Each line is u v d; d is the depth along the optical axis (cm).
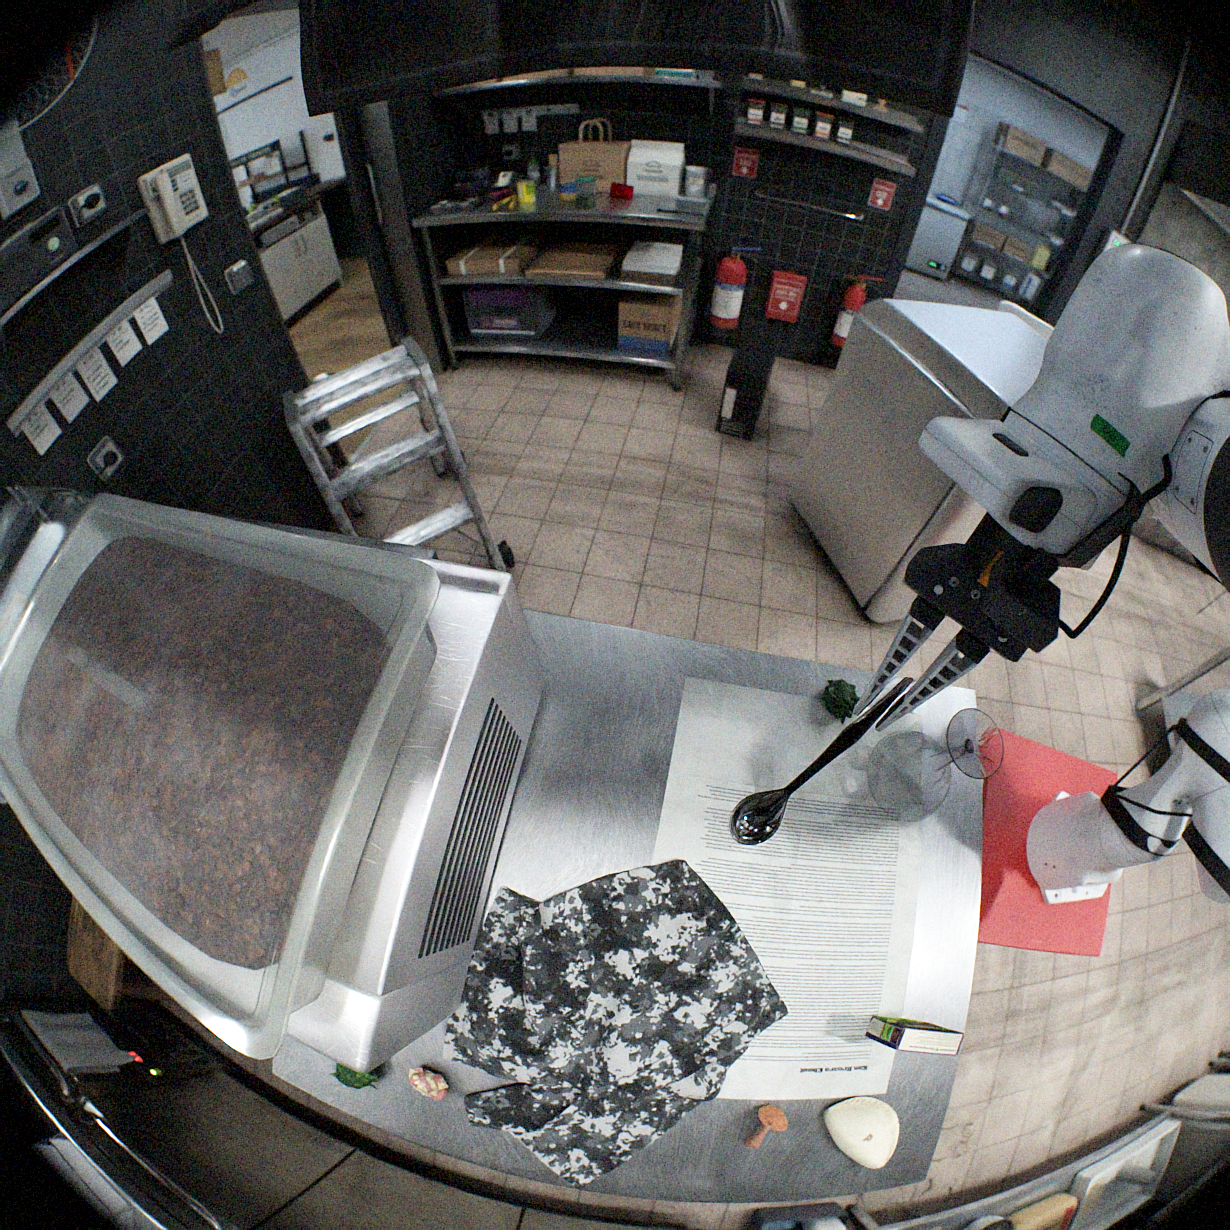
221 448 115.3
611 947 43.6
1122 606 182.6
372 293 309.1
